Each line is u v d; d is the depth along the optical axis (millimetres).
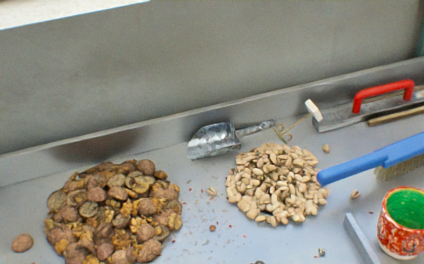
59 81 1000
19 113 1020
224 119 1113
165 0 956
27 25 913
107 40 974
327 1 1058
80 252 931
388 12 1120
